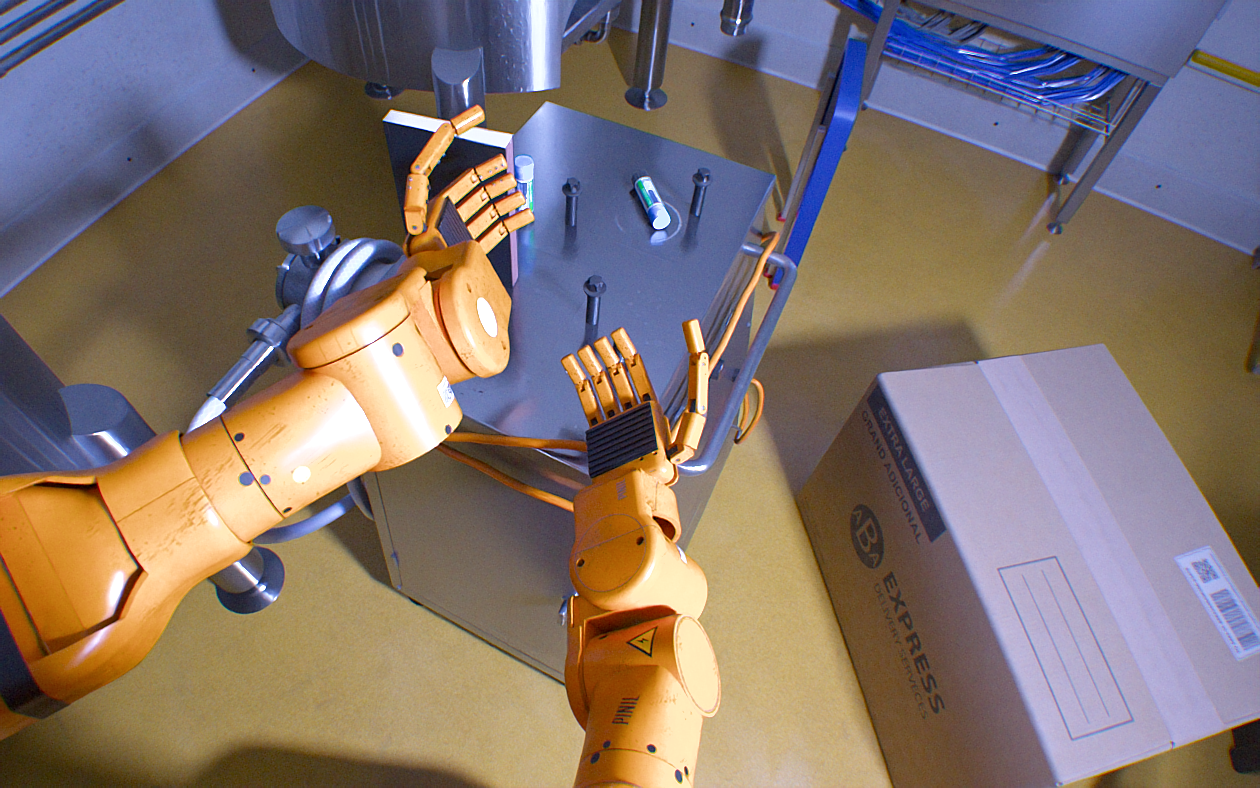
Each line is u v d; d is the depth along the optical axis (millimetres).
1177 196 2195
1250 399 1815
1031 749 899
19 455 752
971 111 2401
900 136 2479
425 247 579
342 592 1529
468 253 530
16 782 1277
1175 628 953
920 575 1157
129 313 1992
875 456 1270
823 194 1735
